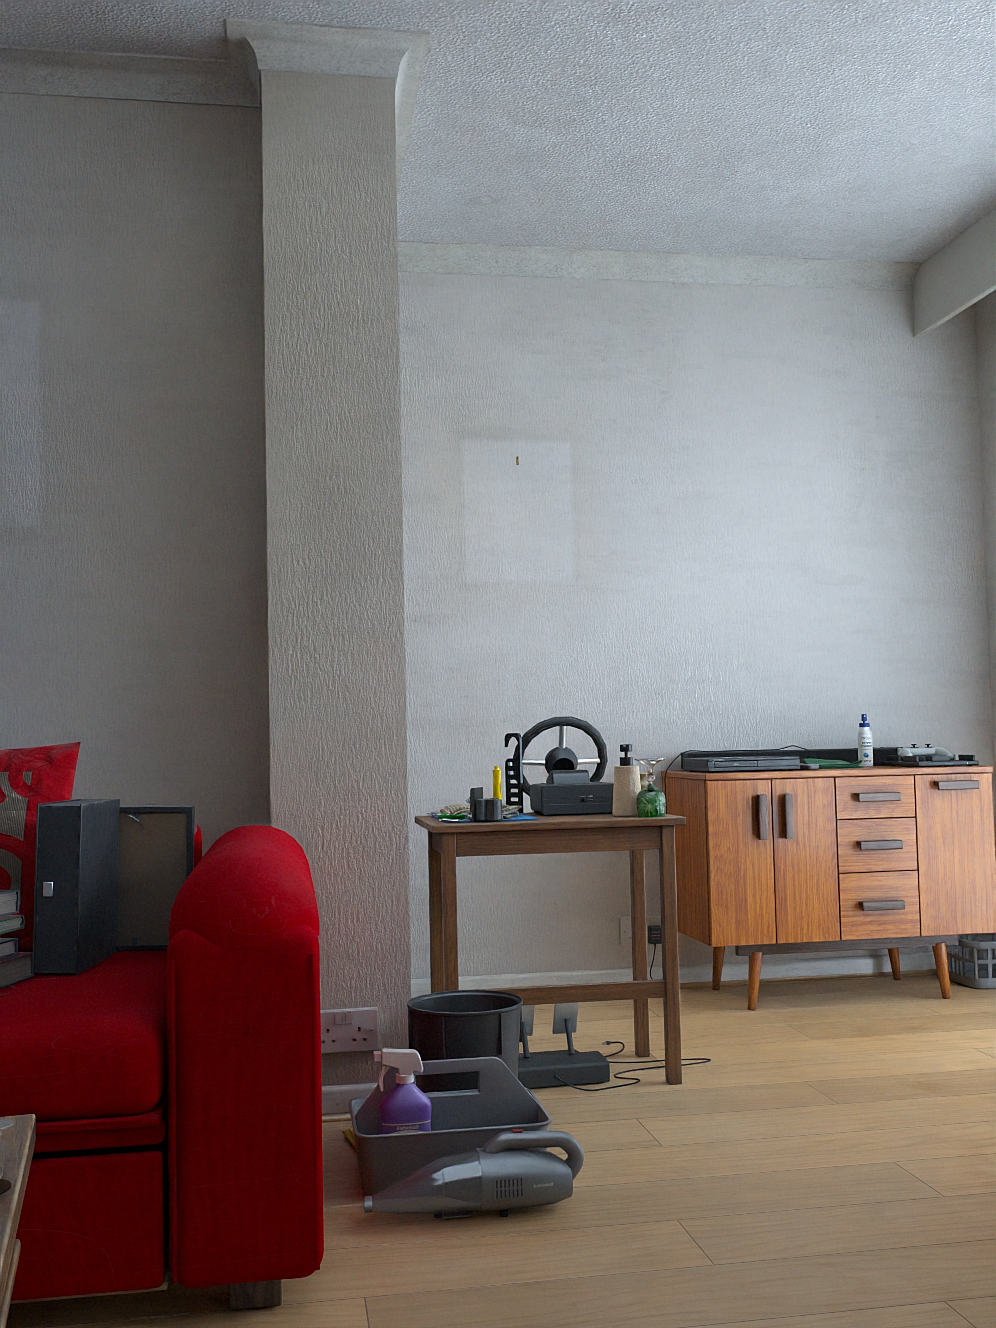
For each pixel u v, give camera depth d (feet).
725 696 14.025
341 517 9.461
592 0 9.177
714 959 13.551
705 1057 10.709
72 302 9.797
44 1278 5.800
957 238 13.677
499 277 13.885
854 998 12.958
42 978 7.047
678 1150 8.314
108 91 9.906
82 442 9.748
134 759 9.676
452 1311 6.036
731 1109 9.201
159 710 9.726
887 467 14.493
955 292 13.731
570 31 9.572
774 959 13.942
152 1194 5.896
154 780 9.690
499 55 9.885
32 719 9.573
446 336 13.751
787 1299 6.084
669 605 13.982
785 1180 7.710
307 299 9.513
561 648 13.758
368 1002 9.288
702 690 13.987
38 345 9.737
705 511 14.111
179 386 9.891
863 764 13.489
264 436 9.975
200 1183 5.912
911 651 14.411
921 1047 10.885
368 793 9.375
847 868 12.529
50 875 7.130
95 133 9.899
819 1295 6.120
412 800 13.404
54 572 9.660
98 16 9.239
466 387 13.755
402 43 9.605
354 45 9.580
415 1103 7.672
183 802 9.716
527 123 10.984
